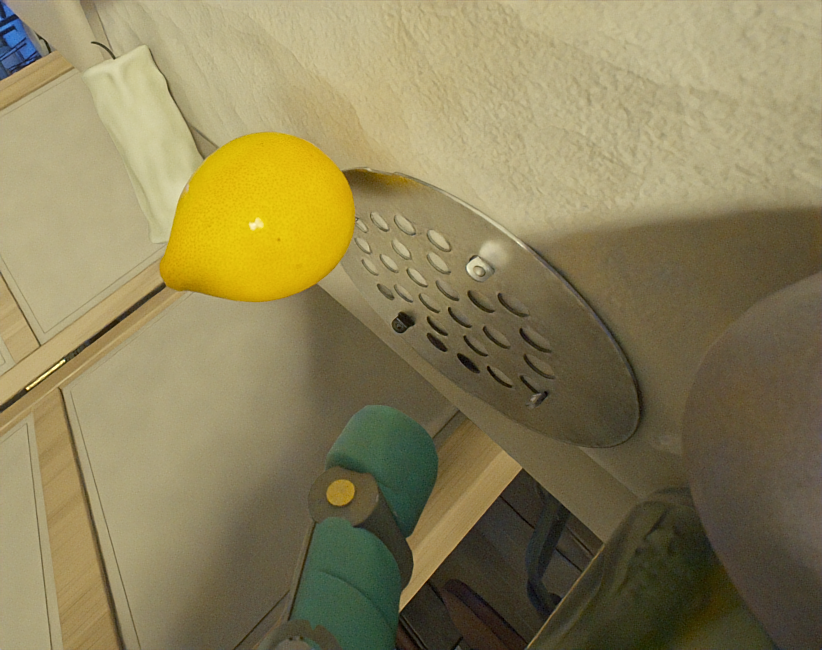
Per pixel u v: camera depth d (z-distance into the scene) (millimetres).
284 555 332
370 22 125
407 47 120
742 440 51
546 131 101
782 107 69
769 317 56
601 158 94
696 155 81
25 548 442
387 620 84
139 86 262
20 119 843
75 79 880
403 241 166
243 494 384
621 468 138
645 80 81
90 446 514
